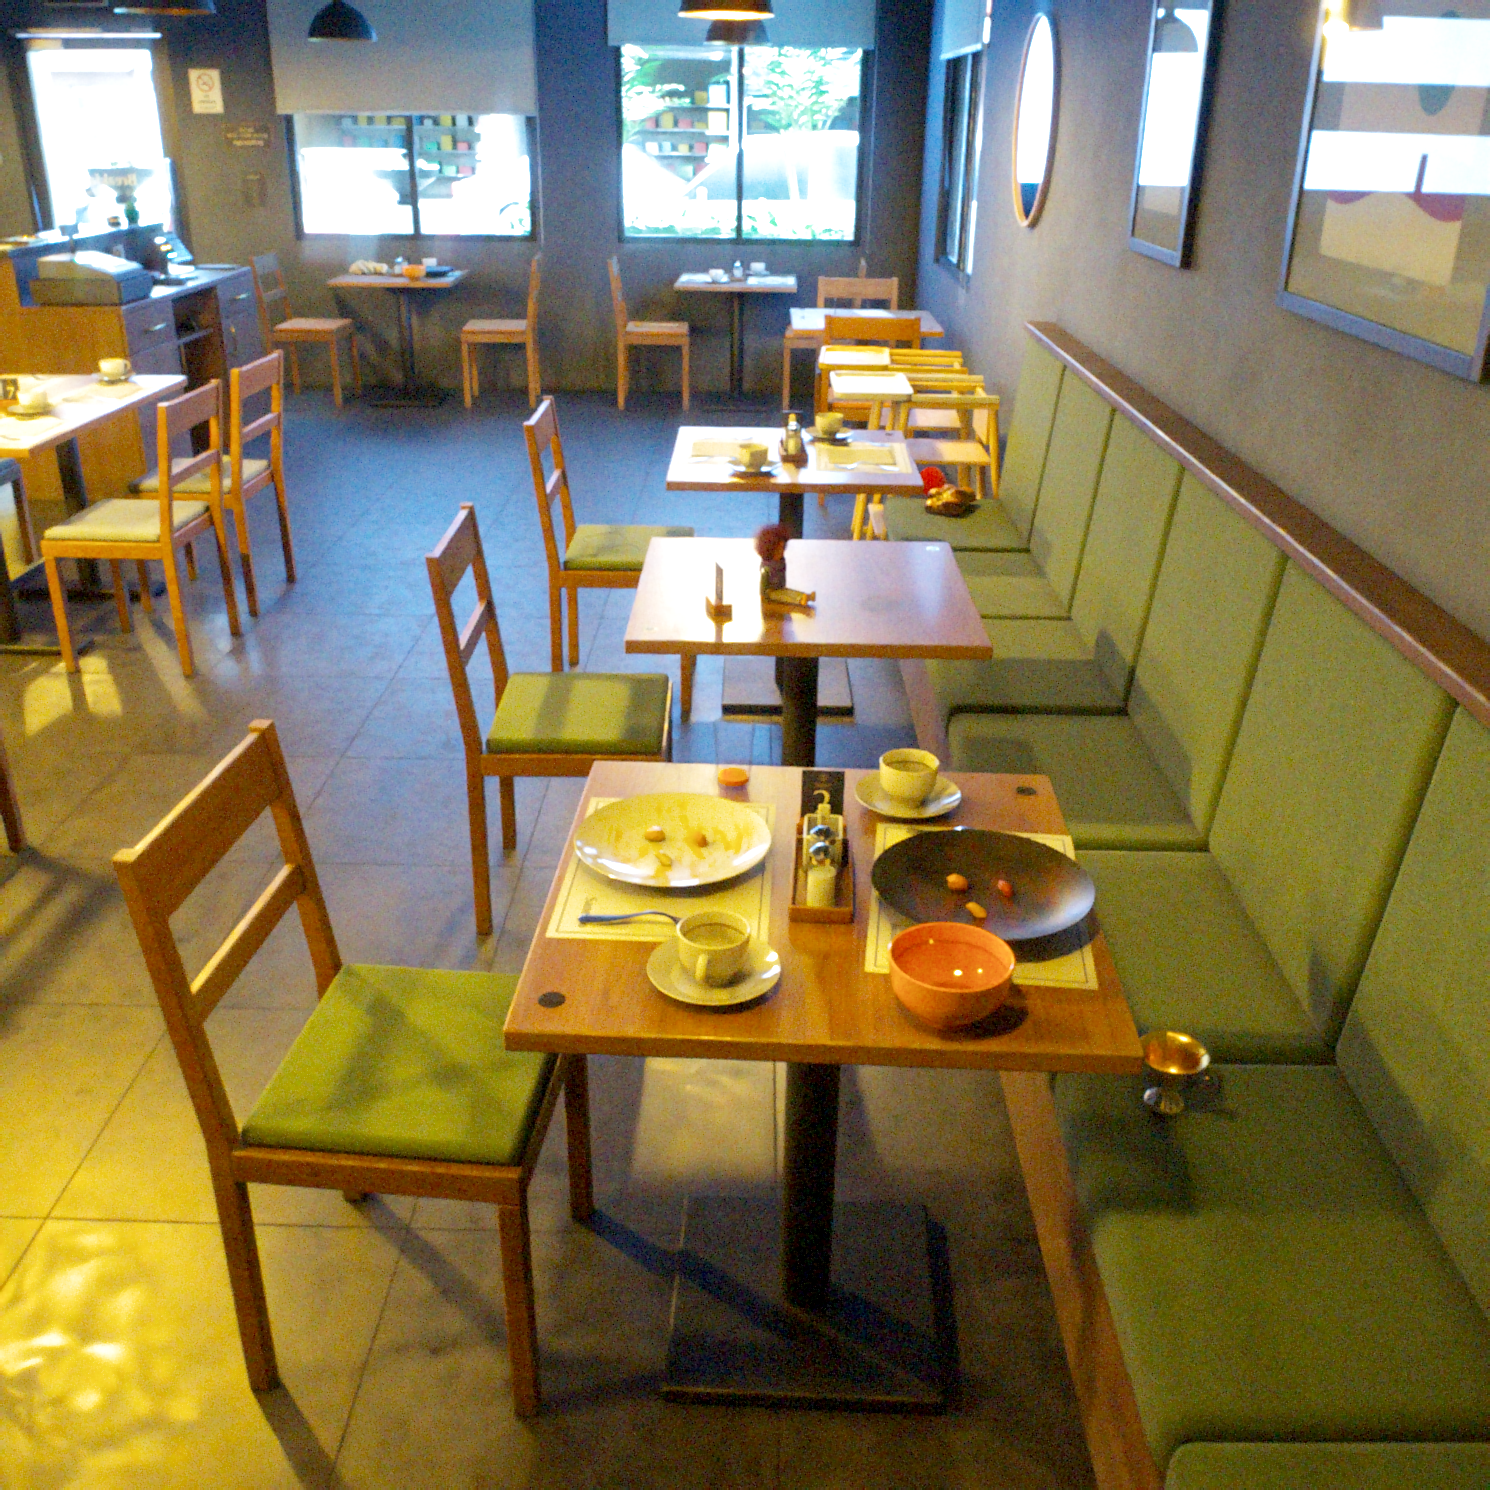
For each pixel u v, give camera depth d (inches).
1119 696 124.40
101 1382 78.31
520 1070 75.62
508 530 237.41
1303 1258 64.11
